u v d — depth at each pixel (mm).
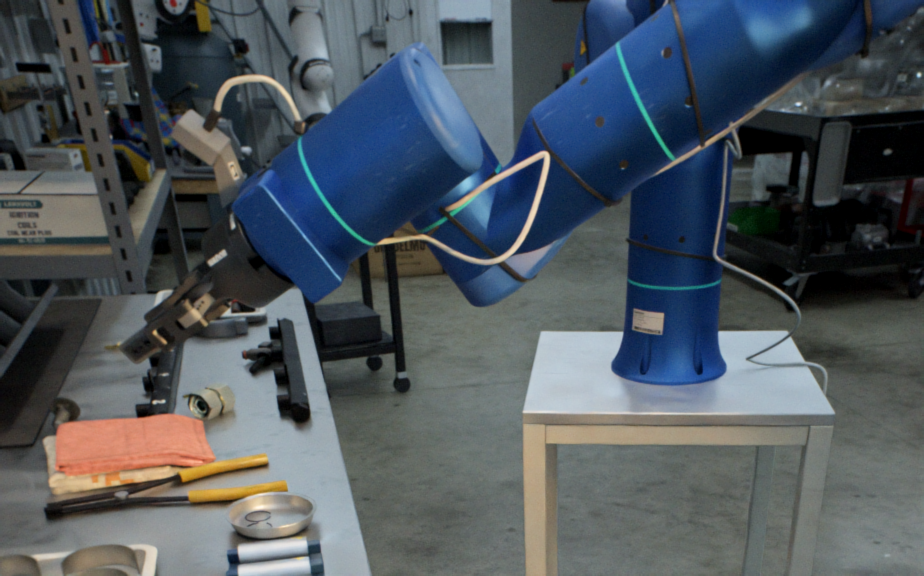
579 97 862
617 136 858
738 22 806
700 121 851
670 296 1275
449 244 932
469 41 9411
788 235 5731
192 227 3237
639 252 1274
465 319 5302
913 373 4364
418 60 792
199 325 873
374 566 2842
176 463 1054
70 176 2062
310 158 817
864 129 4983
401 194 819
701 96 836
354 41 8292
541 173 884
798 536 1288
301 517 976
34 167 2457
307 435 1180
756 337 1507
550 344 1491
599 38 1135
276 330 1527
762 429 1222
